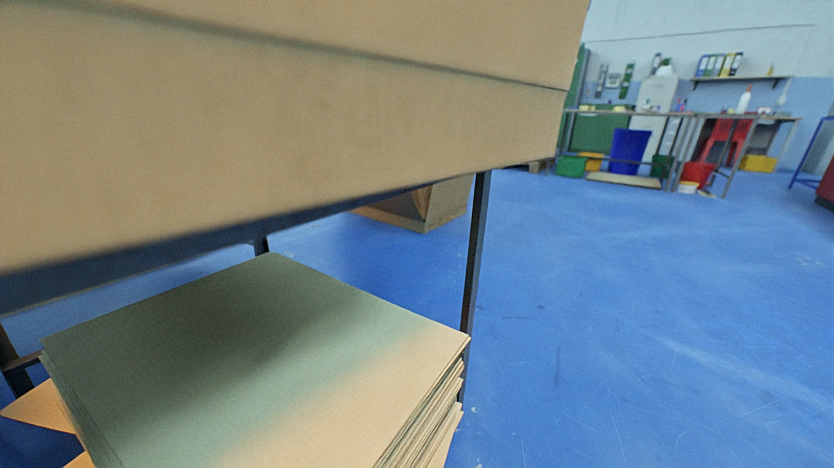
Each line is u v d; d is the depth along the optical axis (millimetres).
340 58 159
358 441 354
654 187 3280
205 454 337
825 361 1007
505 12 241
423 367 459
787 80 4667
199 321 537
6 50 89
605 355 988
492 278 1420
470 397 827
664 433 755
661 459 698
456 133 247
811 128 4672
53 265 147
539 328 1101
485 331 1078
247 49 129
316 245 1685
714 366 965
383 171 203
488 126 277
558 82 346
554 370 923
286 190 160
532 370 921
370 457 338
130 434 355
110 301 1164
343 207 287
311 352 479
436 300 1243
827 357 1024
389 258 1571
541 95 333
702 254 1753
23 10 88
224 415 378
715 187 3485
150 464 327
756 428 780
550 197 2812
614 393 855
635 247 1811
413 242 1767
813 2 4321
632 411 806
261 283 657
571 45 341
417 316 572
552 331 1088
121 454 336
